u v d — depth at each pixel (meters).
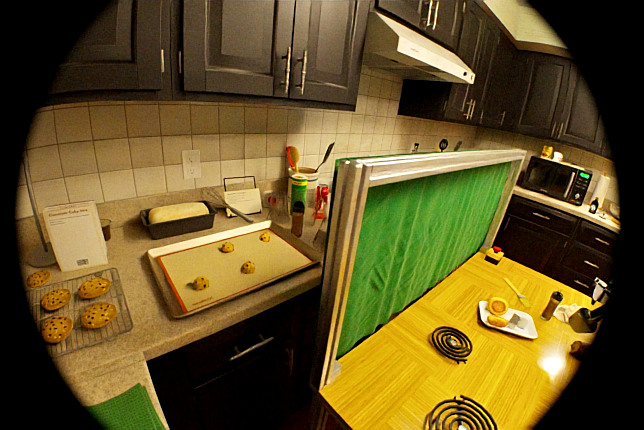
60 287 0.593
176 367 0.598
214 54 0.647
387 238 0.664
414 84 1.611
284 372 0.887
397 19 1.023
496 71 1.834
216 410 0.728
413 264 0.847
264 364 0.793
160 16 0.529
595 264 1.713
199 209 0.939
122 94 0.561
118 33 0.491
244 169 1.181
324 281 0.527
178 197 1.018
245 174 1.193
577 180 1.841
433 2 1.095
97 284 0.595
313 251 0.867
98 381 0.403
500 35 1.702
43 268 0.641
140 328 0.532
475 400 0.631
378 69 1.452
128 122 0.824
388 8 0.945
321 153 1.443
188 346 0.587
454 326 0.887
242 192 1.110
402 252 0.756
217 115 1.014
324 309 0.549
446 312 0.951
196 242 0.857
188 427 0.705
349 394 0.639
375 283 0.721
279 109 1.179
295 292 0.734
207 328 0.577
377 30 0.915
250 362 0.744
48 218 0.581
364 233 0.581
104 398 0.377
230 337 0.655
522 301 1.025
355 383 0.669
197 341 0.601
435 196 0.761
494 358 0.762
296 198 1.111
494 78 1.851
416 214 0.725
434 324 0.891
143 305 0.594
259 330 0.716
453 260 1.158
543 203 1.958
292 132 1.271
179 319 0.573
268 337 0.754
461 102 1.621
